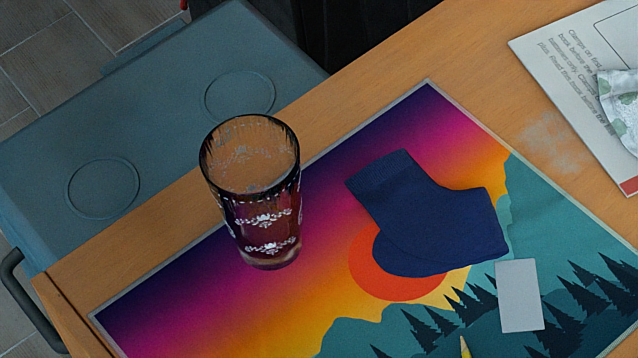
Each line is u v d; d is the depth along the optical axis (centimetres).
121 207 139.5
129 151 145.2
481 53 123.8
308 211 110.4
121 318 102.0
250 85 152.8
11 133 231.3
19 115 234.4
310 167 113.7
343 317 103.2
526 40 124.6
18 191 140.4
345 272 106.2
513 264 107.1
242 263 106.4
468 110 119.0
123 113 149.0
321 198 111.4
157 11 254.3
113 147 145.5
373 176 112.7
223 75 153.7
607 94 119.0
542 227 110.0
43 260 135.2
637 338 102.8
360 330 102.4
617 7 128.0
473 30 125.9
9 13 252.7
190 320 102.2
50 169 142.8
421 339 102.0
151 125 148.0
